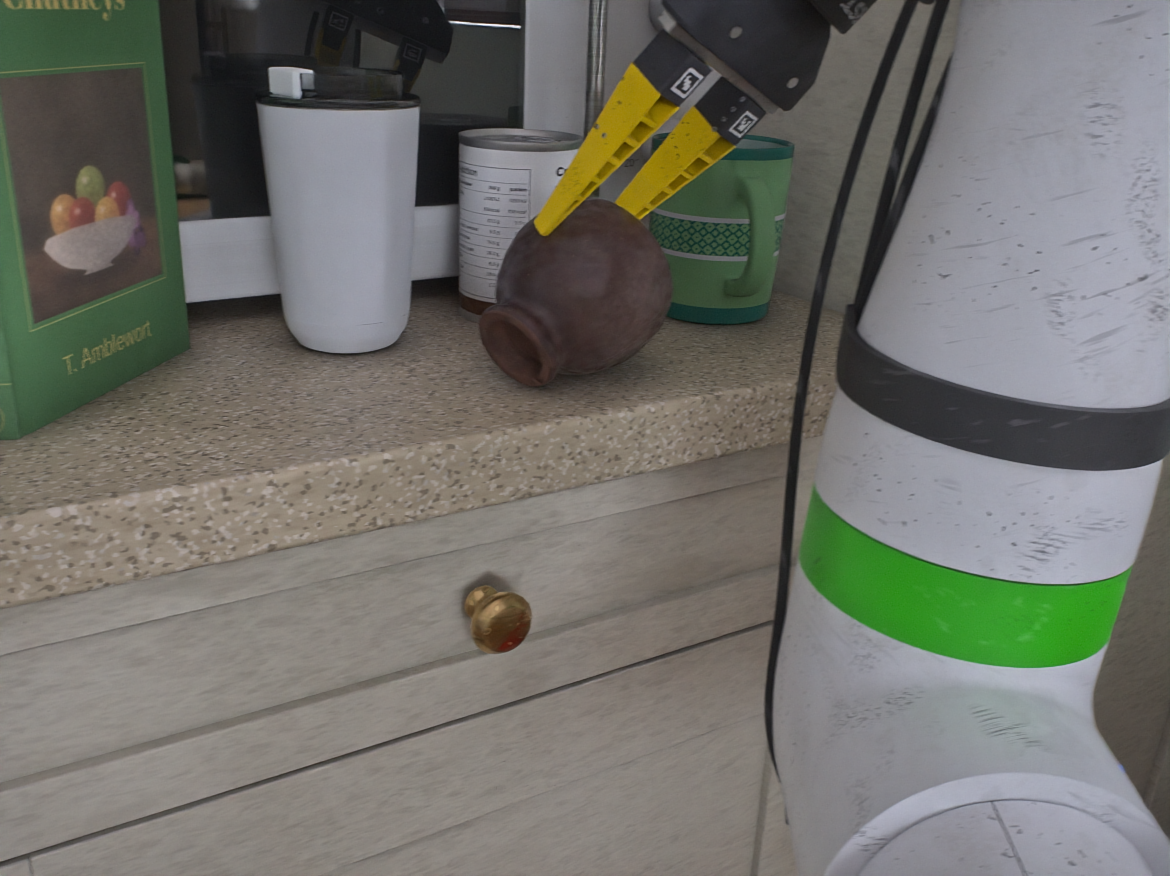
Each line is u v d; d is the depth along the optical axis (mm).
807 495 697
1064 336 352
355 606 547
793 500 500
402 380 562
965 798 347
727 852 782
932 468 375
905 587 390
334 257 565
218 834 541
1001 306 356
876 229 439
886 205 437
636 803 711
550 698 628
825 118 719
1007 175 351
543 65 700
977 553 375
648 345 639
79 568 419
